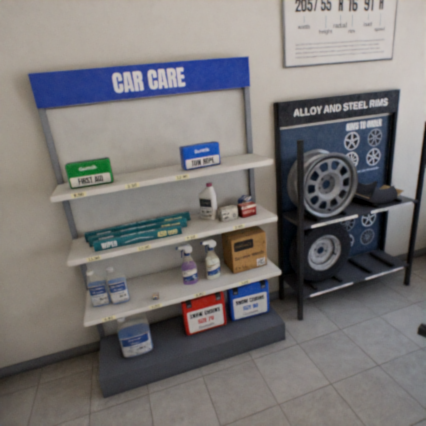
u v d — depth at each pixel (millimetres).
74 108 1654
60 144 1685
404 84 2265
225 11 1756
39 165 1706
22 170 1688
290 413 1595
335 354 1921
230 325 2069
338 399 1640
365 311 2257
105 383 1760
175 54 1746
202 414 1639
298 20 1881
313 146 2189
